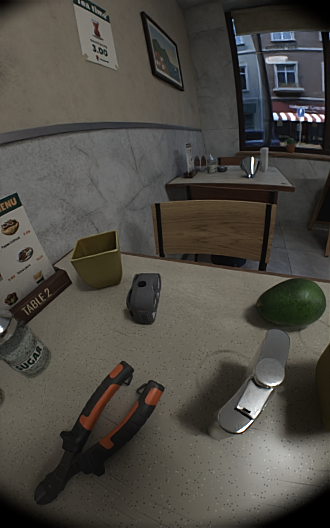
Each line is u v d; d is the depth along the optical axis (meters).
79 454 0.127
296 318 0.184
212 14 0.928
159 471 0.111
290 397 0.142
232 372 0.186
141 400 0.156
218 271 0.345
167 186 1.067
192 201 0.567
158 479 0.104
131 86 0.653
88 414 0.149
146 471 0.112
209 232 0.592
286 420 0.124
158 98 0.873
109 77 0.532
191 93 1.366
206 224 0.584
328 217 1.480
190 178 1.111
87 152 0.538
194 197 0.780
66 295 0.357
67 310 0.320
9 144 0.322
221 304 0.278
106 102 0.555
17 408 0.167
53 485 0.091
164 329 0.259
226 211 0.539
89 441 0.139
